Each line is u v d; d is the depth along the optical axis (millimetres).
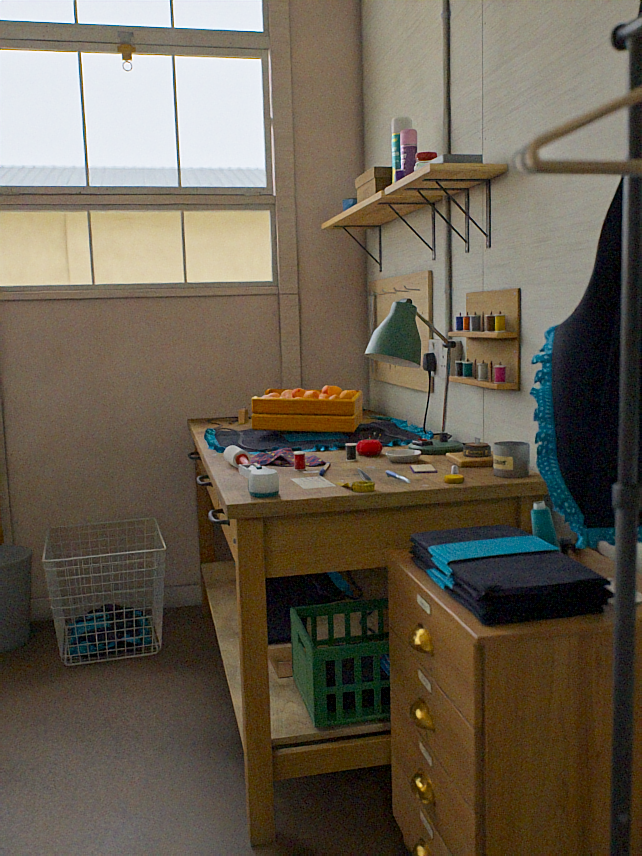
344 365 3464
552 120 1844
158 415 3326
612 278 1454
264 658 1803
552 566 1443
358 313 3449
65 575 3247
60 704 2577
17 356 3183
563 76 1787
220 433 2766
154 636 3099
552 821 1354
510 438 2153
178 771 2171
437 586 1523
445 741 1455
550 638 1310
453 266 2477
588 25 1678
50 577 2944
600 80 1647
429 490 1814
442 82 2426
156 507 3370
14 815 1996
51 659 2929
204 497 3266
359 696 1935
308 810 1981
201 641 3054
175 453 3359
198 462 3164
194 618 3295
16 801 2055
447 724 1439
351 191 3379
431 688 1513
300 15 3249
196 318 3310
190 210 3256
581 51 1710
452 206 2458
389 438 2587
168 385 3319
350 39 3302
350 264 3416
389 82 2987
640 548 1603
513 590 1331
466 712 1345
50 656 2956
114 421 3292
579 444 1467
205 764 2201
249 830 1854
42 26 3059
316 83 3295
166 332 3292
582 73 1711
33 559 3292
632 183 1061
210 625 3213
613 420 1423
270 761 1836
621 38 1061
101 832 1919
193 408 3352
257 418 2654
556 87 1819
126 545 3310
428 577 1578
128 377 3282
